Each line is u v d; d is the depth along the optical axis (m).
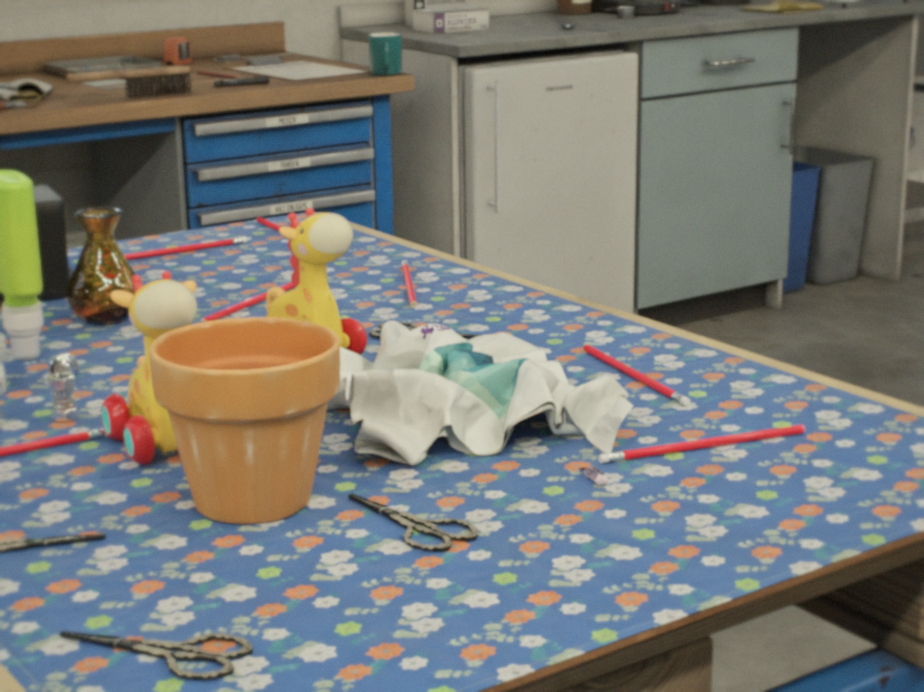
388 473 1.302
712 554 1.143
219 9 4.318
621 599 1.076
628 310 4.584
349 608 1.068
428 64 4.182
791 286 5.164
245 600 1.082
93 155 4.093
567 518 1.208
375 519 1.211
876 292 5.162
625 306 4.574
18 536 1.191
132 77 3.544
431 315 1.751
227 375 1.140
